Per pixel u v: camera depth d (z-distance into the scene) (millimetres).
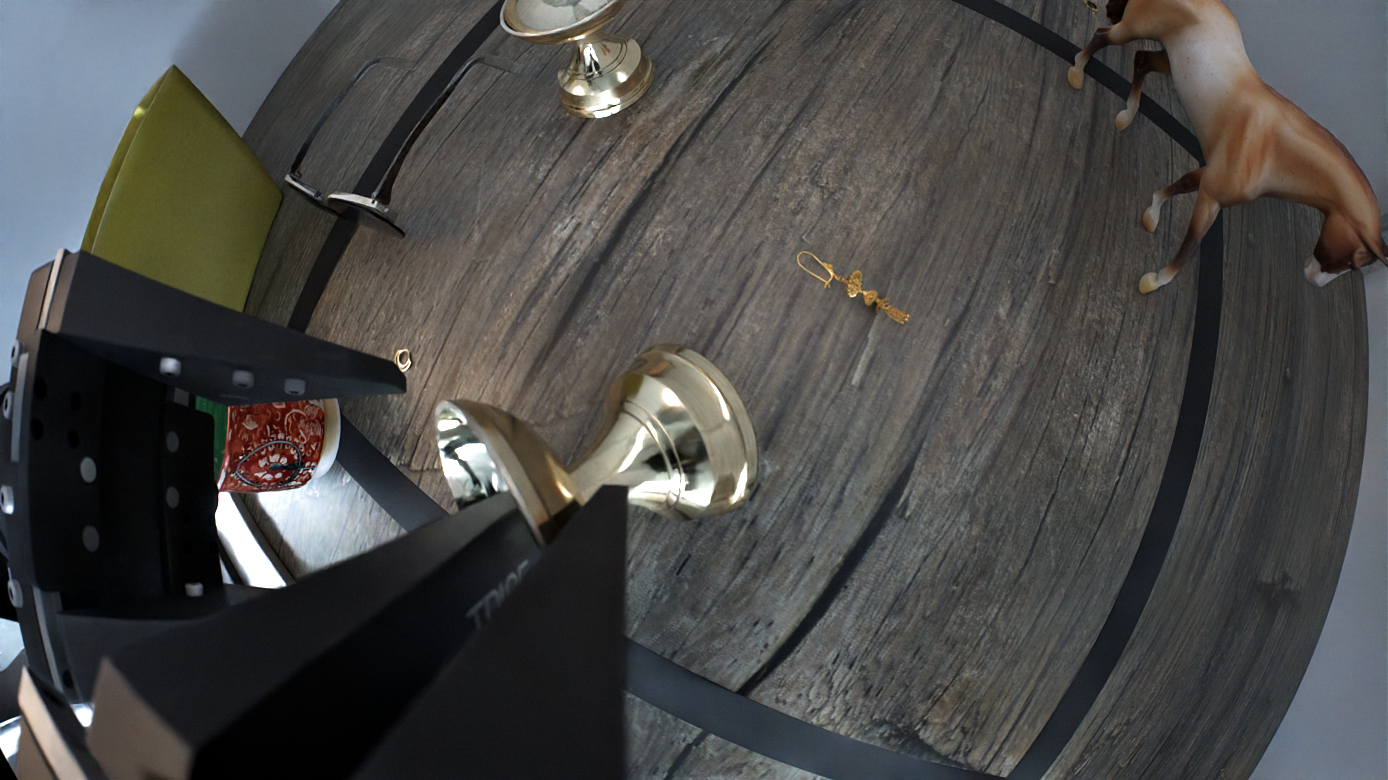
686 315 210
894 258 205
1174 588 160
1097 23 220
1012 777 154
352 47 290
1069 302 193
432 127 249
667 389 130
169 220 148
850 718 173
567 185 228
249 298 252
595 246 220
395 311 228
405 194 242
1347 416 143
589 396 209
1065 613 169
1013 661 169
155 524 51
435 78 258
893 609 181
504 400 213
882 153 214
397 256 234
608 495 93
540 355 214
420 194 240
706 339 208
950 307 199
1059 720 158
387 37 282
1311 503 143
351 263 239
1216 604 152
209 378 67
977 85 217
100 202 120
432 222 235
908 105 218
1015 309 196
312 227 251
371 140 257
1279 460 157
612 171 227
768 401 201
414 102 257
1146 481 174
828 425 197
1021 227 202
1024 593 174
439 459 211
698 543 194
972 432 190
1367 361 141
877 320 202
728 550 192
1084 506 177
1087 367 188
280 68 305
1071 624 168
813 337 203
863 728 172
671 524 196
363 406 222
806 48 230
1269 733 107
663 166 224
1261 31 131
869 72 223
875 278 205
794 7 236
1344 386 148
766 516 193
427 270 230
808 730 174
